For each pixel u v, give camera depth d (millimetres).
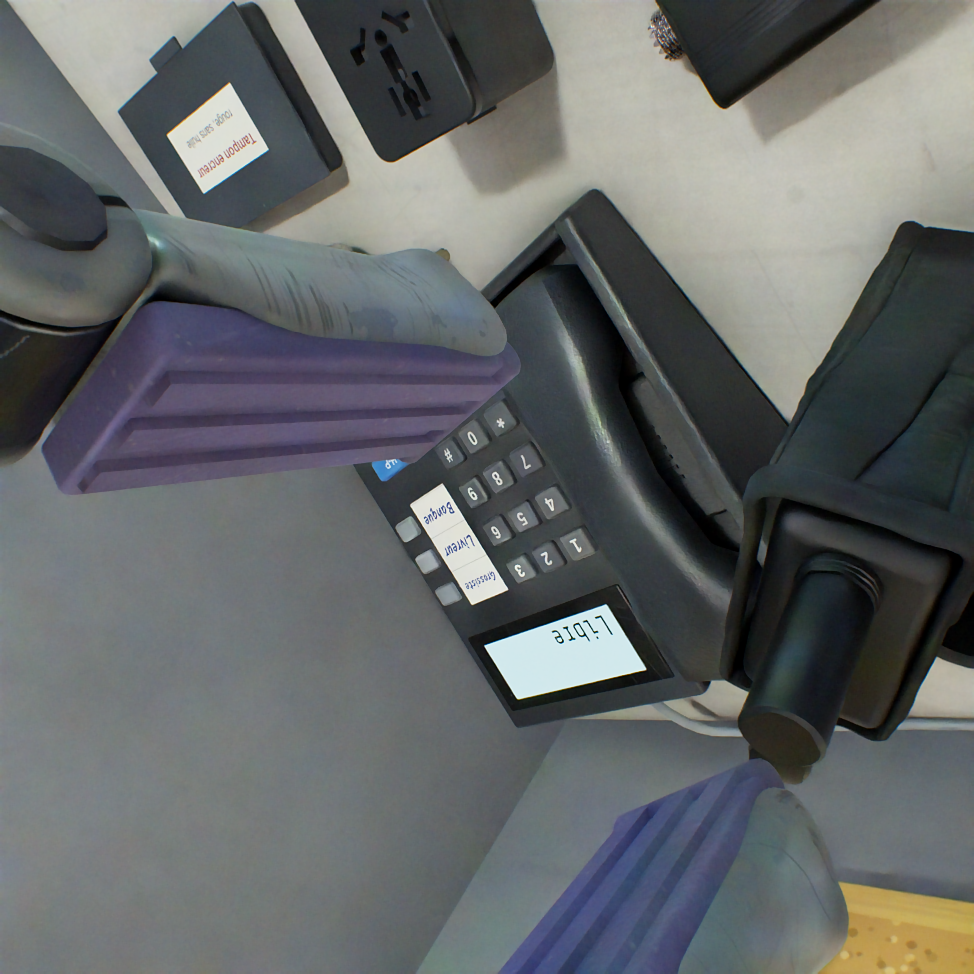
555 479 355
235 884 435
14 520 399
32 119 440
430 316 63
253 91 355
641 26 272
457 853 531
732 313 318
